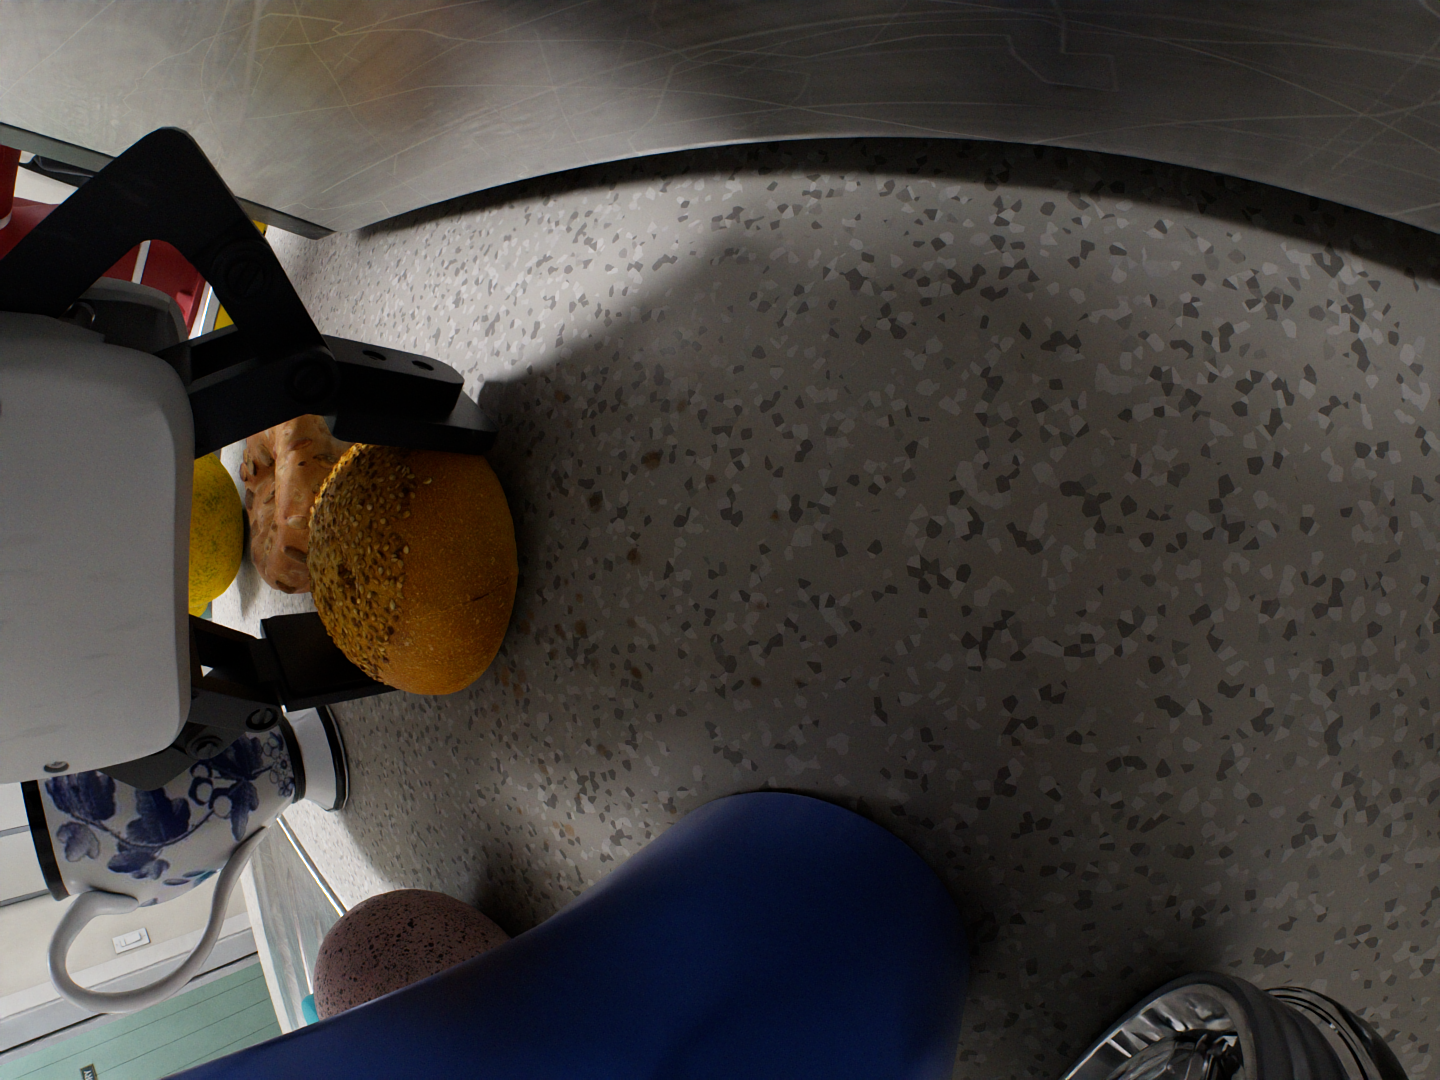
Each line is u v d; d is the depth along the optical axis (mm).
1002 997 72
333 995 93
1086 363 69
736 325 98
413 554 105
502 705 133
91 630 61
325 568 113
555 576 122
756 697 97
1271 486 55
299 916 272
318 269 210
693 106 72
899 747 84
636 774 111
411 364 105
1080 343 69
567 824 122
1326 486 50
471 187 116
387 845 175
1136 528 66
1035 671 73
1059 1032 66
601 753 116
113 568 61
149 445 59
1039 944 70
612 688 114
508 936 128
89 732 68
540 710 125
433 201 128
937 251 79
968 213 76
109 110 66
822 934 56
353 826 191
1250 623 57
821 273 90
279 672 118
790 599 94
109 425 52
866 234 85
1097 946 65
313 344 80
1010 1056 70
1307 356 51
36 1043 586
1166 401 63
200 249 58
